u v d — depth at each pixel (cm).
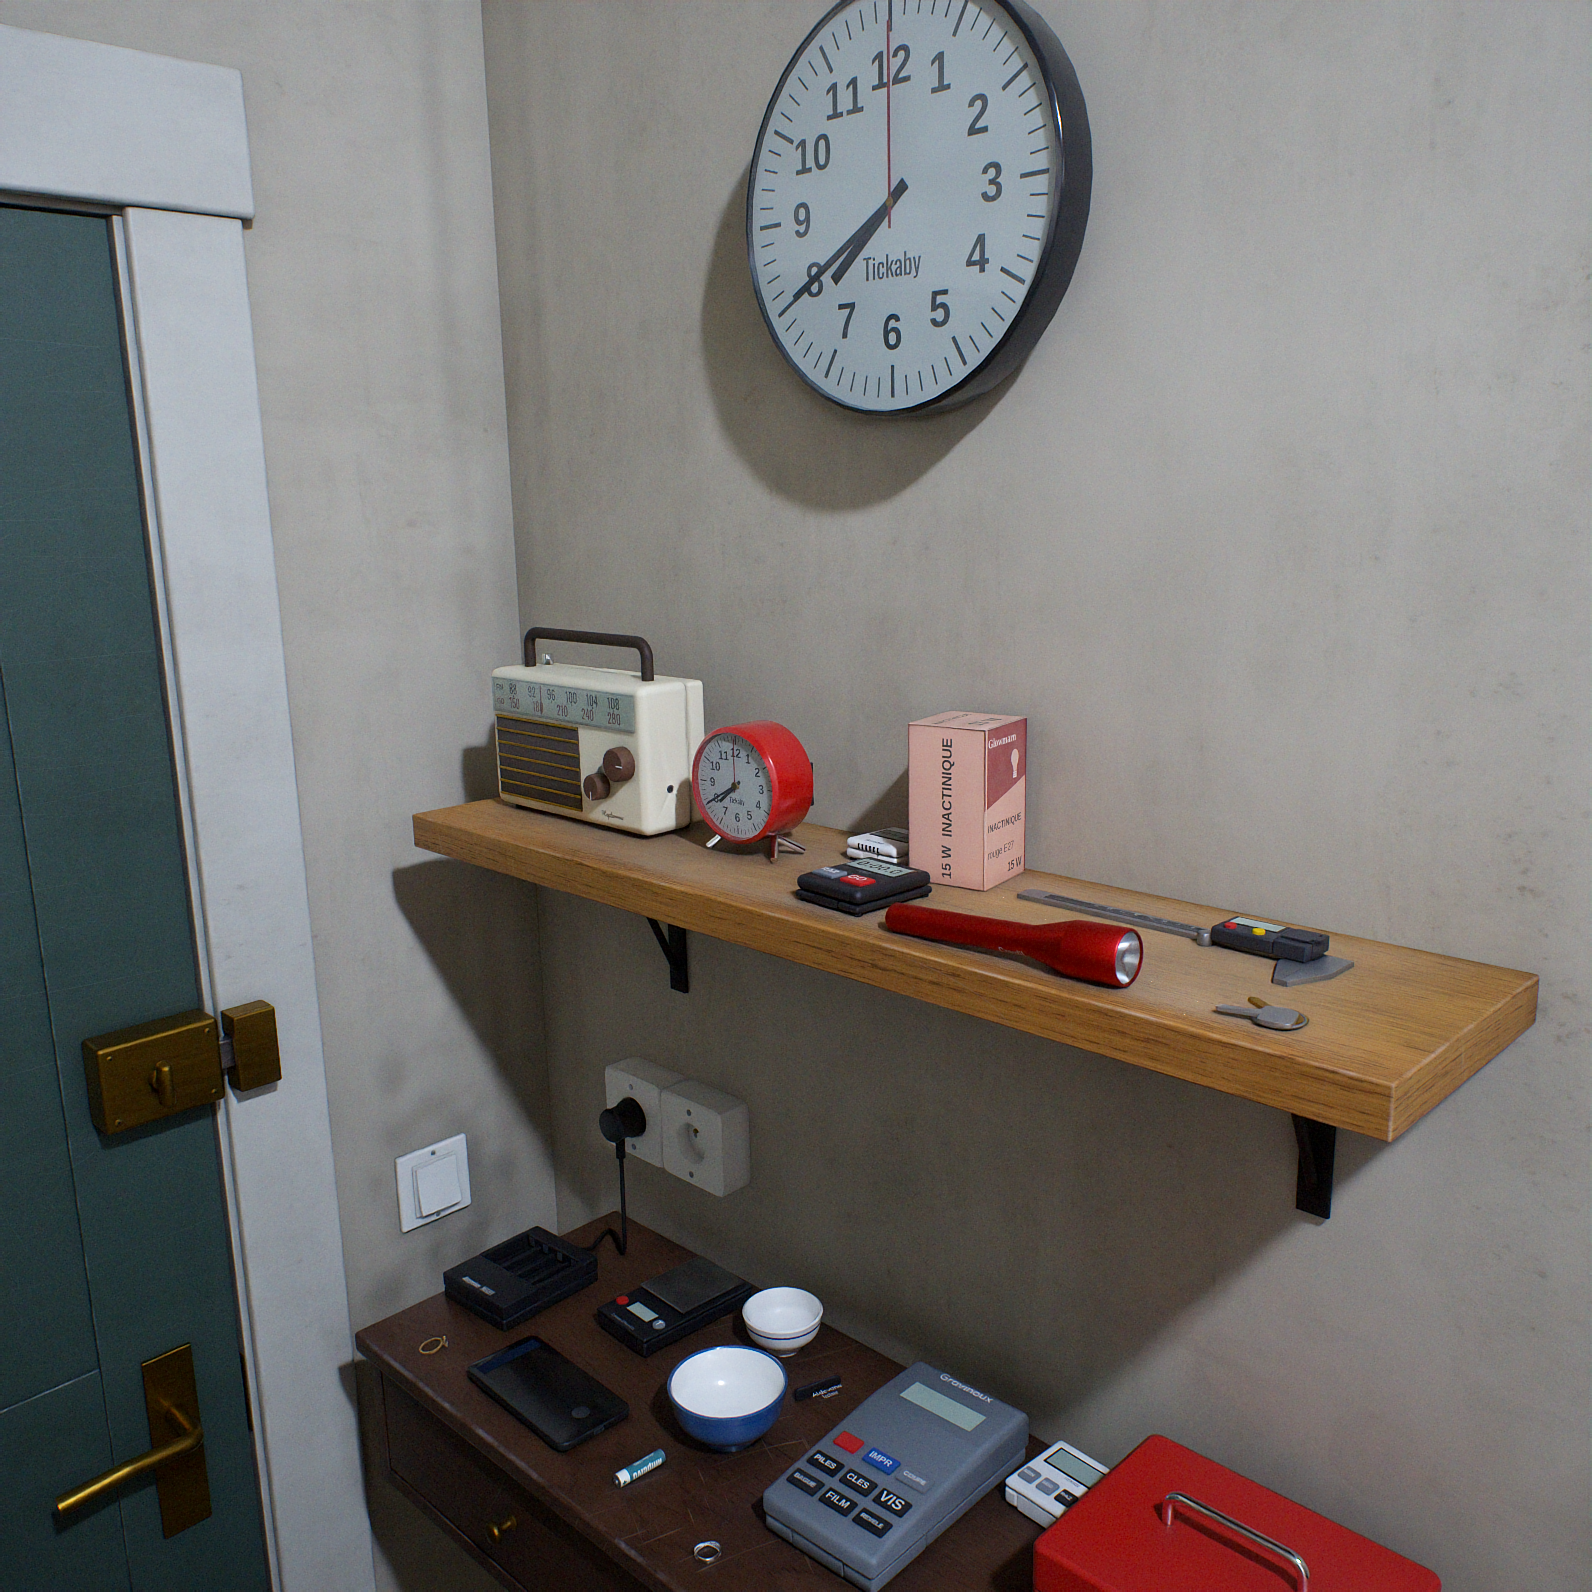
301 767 128.5
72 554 112.5
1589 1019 77.9
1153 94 86.6
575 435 131.8
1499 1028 75.1
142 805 119.1
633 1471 107.3
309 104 120.9
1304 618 85.5
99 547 113.9
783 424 113.0
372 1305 141.6
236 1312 132.3
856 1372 120.1
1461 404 77.2
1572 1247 80.6
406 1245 143.5
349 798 132.3
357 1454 141.1
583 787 115.1
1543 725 77.0
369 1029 137.2
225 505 119.0
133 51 108.7
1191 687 91.5
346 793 132.1
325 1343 136.8
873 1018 117.0
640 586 128.8
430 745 137.7
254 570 121.6
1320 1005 75.2
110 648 115.5
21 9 104.8
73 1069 118.0
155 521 116.5
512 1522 113.9
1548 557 75.5
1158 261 88.2
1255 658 88.1
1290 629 86.2
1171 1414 102.4
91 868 116.8
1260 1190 94.2
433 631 136.3
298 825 127.6
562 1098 152.3
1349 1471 93.0
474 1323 128.4
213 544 118.8
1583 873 76.9
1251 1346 96.7
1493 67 73.4
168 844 121.1
